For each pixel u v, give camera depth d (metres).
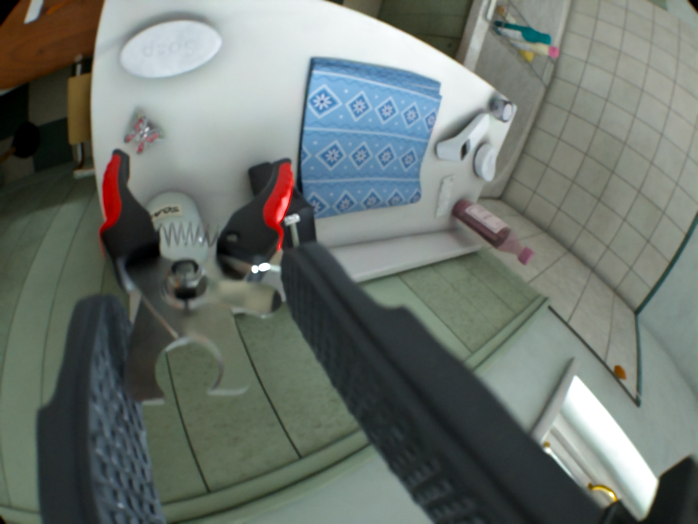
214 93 0.206
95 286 0.275
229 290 0.071
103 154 0.170
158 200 0.225
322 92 0.260
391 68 0.287
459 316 0.436
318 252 0.068
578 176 0.896
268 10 0.170
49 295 0.223
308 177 0.329
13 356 0.130
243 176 0.287
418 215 0.532
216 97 0.210
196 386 0.237
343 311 0.053
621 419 0.314
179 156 0.227
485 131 0.435
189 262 0.065
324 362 0.063
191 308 0.062
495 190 1.181
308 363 0.302
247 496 0.165
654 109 0.463
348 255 0.443
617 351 0.484
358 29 0.229
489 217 0.535
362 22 0.223
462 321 0.428
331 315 0.053
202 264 0.076
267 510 0.156
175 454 0.174
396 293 0.443
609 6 0.359
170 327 0.056
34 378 0.138
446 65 0.319
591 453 0.336
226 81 0.204
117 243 0.061
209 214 0.291
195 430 0.201
